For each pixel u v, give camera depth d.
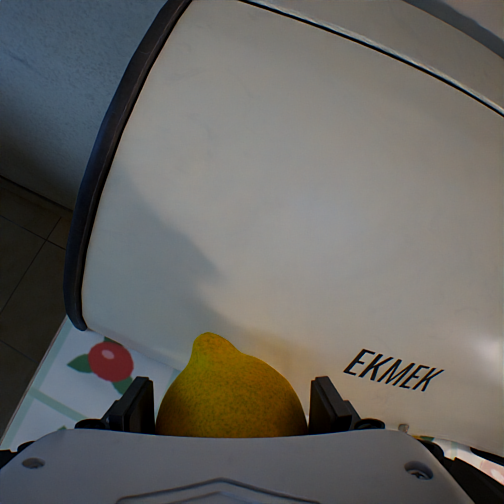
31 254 1.011
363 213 0.145
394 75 0.166
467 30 0.250
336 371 0.159
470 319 0.134
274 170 0.153
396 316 0.143
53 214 1.095
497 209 0.137
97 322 0.209
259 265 0.154
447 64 0.175
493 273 0.132
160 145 0.160
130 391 0.123
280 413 0.115
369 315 0.146
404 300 0.142
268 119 0.156
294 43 0.172
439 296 0.138
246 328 0.164
